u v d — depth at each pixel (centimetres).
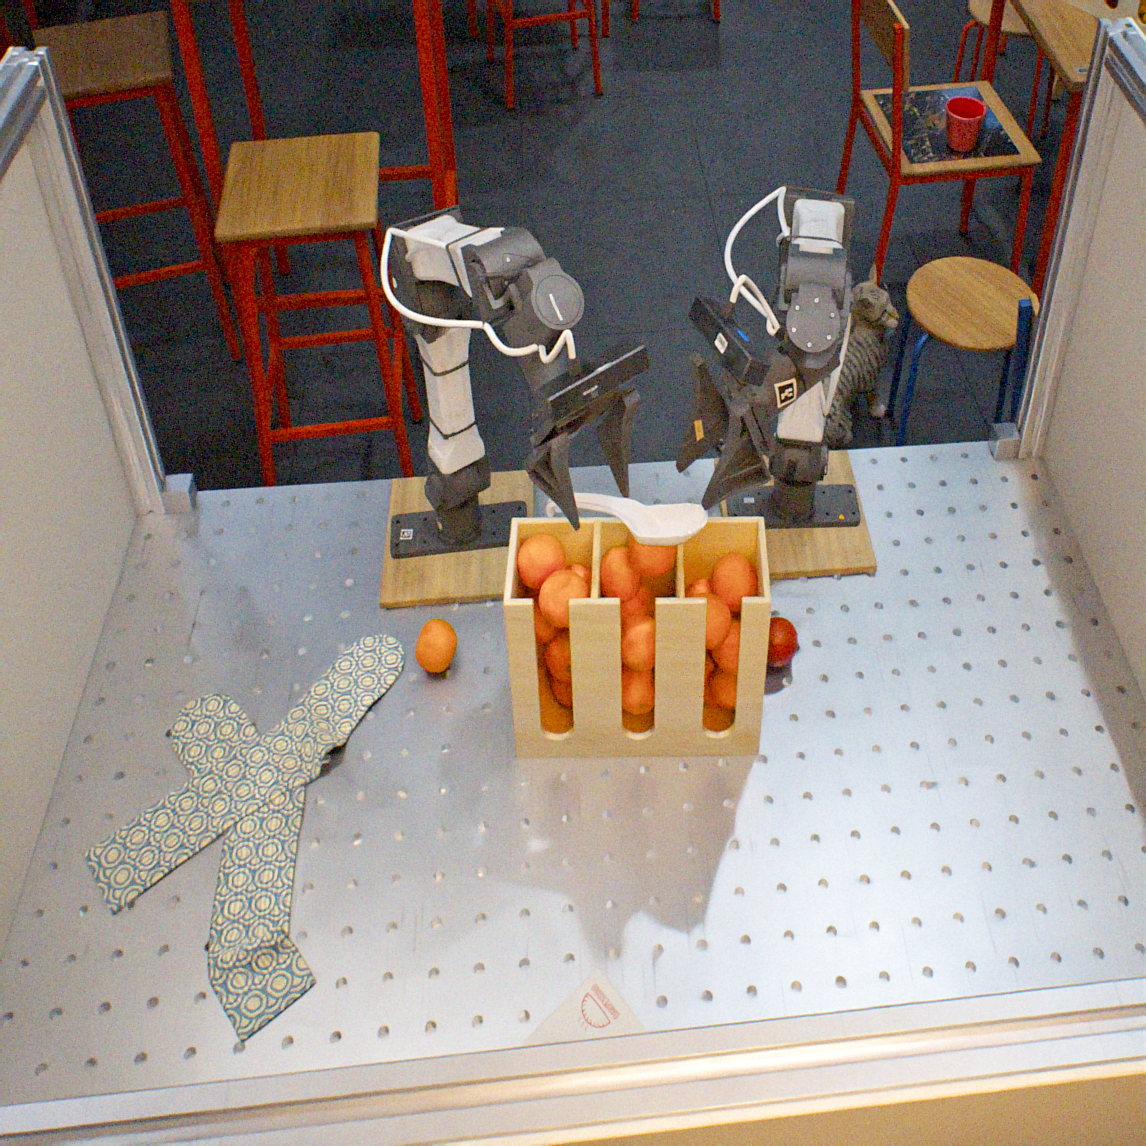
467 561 177.6
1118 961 140.0
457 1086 66.6
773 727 160.8
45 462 152.6
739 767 156.5
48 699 150.9
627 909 142.7
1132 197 163.5
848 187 406.5
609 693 150.4
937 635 172.3
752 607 143.2
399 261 151.4
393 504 185.1
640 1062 67.7
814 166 415.2
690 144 423.0
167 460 307.7
